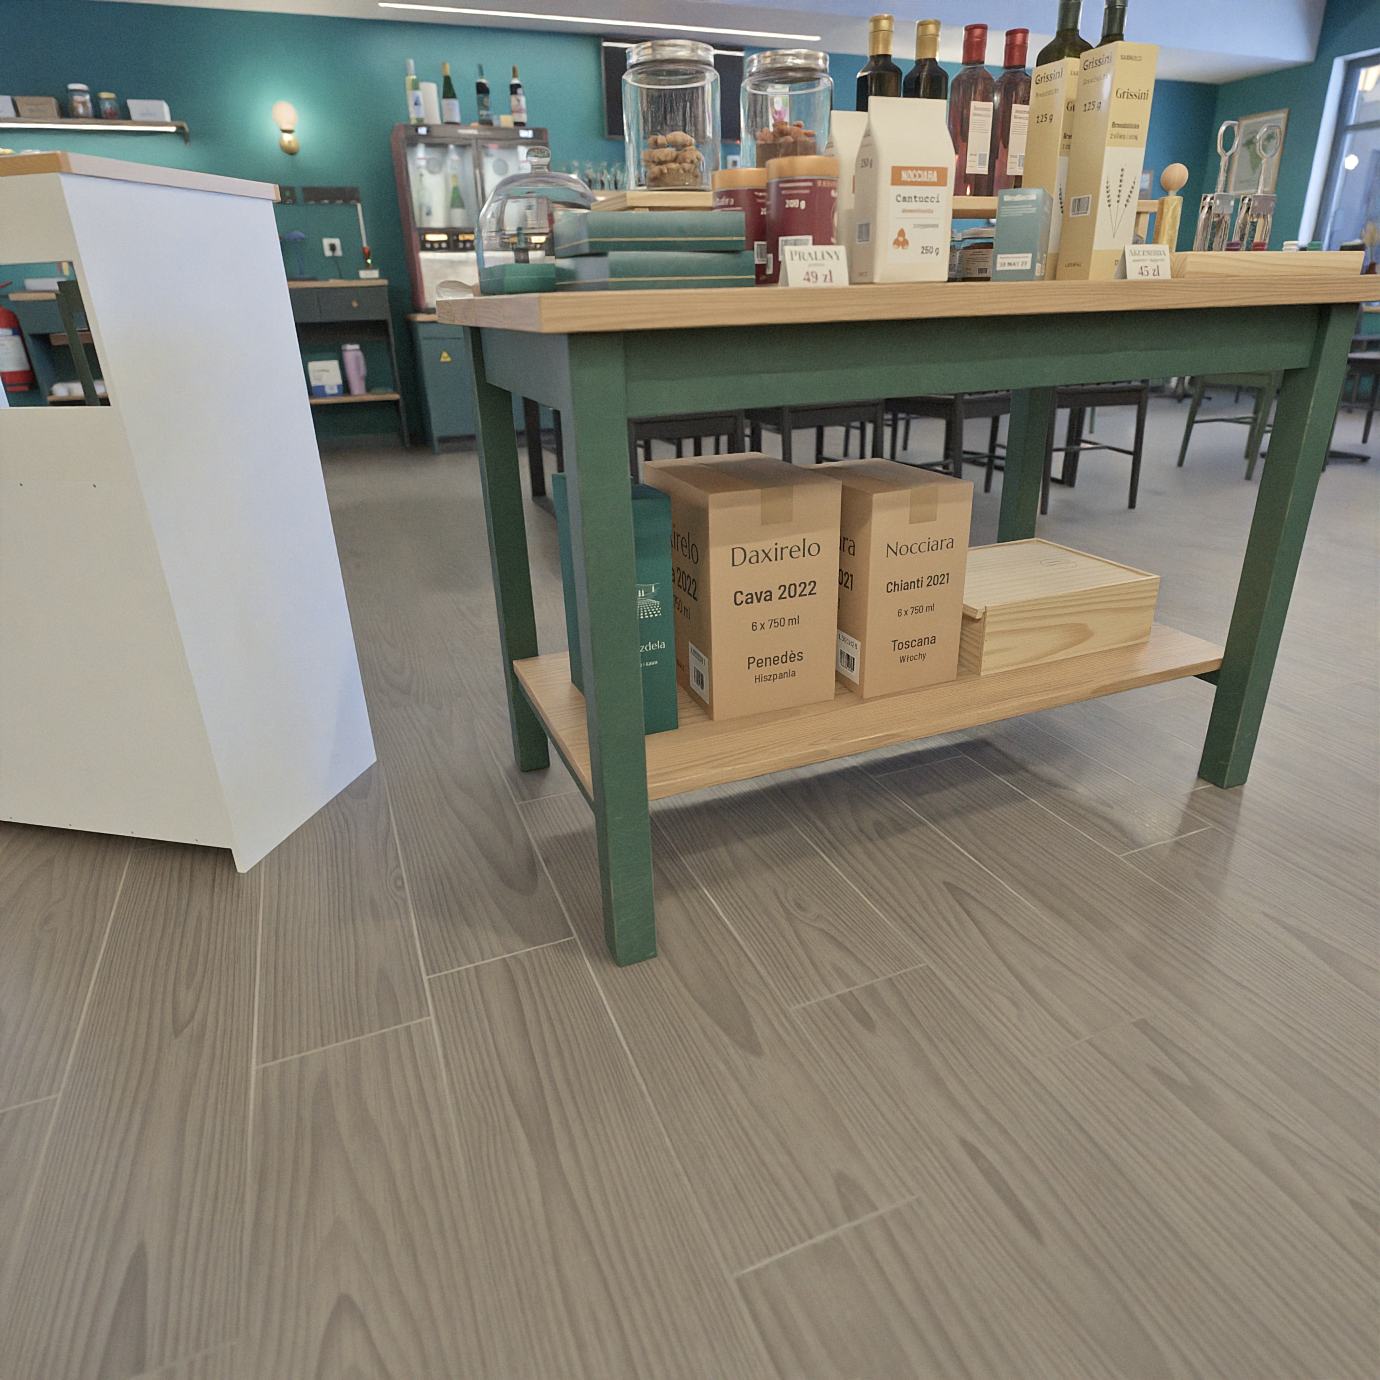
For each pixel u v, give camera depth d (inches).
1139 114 42.82
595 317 33.19
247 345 52.15
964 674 57.78
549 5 182.81
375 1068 40.55
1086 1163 35.20
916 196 40.02
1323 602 95.54
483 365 54.77
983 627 56.33
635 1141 36.70
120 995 45.26
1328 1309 29.86
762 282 41.19
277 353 54.63
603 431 36.05
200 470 49.35
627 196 42.16
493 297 39.45
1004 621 56.56
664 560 47.54
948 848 55.36
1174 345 46.42
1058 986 44.19
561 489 51.76
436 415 199.44
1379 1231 32.27
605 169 214.75
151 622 48.89
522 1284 31.43
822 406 119.69
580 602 39.72
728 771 47.21
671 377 37.00
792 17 195.48
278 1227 33.60
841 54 225.91
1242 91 264.82
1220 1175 34.54
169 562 47.69
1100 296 41.33
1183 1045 40.52
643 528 46.36
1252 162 265.59
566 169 211.56
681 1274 31.62
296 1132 37.48
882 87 46.79
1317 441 52.12
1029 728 70.08
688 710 53.86
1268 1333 29.24
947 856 54.58
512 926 49.55
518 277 41.16
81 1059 41.41
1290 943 46.55
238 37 180.23
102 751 53.53
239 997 44.94
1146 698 74.57
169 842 58.23
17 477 47.10
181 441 47.93
